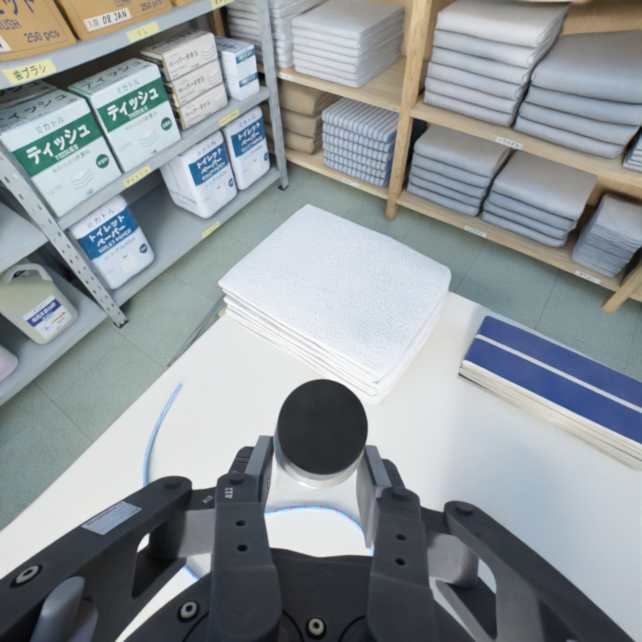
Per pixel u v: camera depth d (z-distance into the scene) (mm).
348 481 370
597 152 1132
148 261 1440
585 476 364
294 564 88
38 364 1227
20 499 1099
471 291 1497
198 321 1453
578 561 327
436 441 390
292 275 442
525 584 88
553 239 1418
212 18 1581
